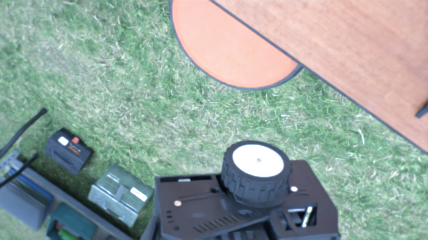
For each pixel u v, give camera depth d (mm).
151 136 1952
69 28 1713
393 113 469
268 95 1490
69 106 2085
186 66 1570
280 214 262
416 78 431
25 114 2327
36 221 2680
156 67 1642
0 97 2324
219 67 904
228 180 252
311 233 234
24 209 2632
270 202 258
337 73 467
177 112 1762
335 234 237
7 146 2037
